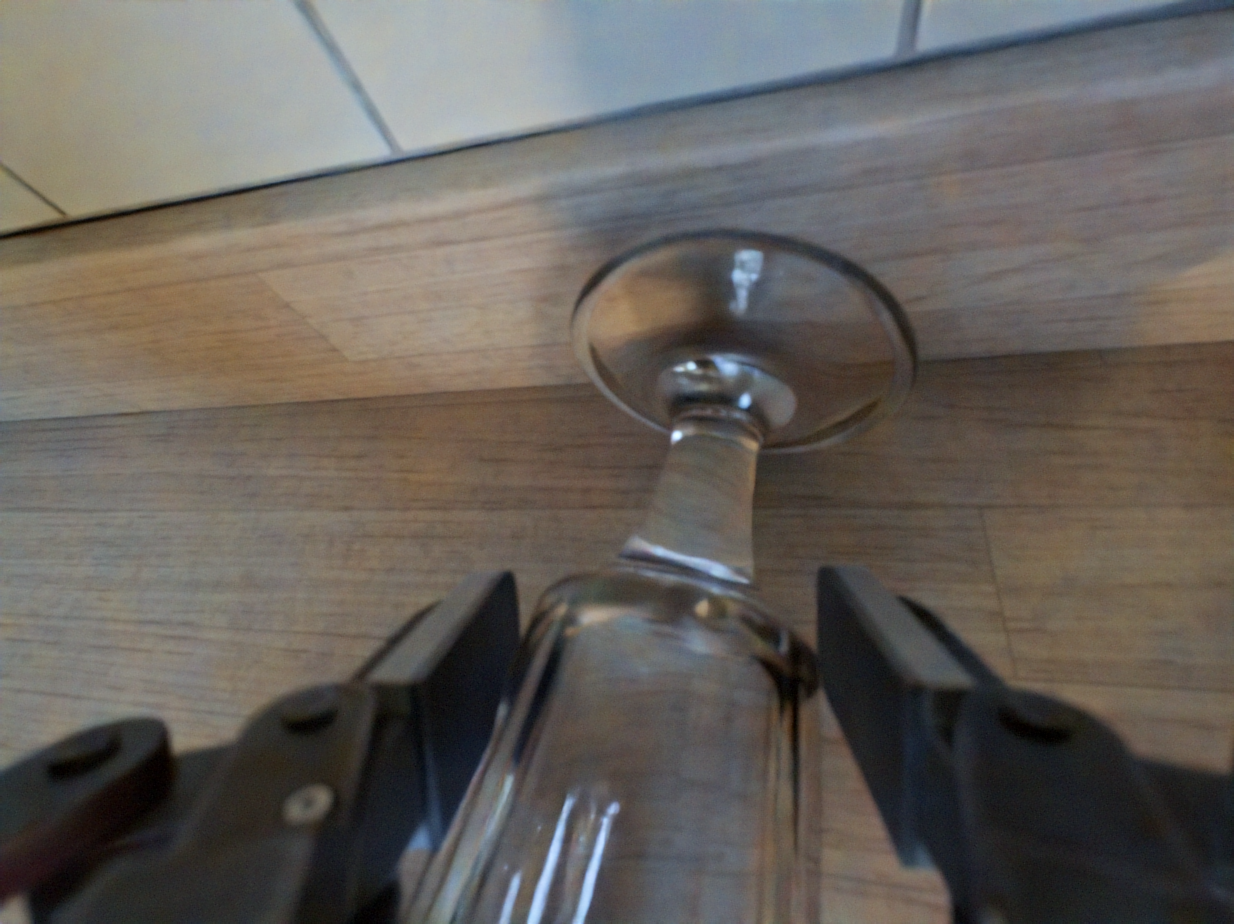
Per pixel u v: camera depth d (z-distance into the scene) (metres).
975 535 0.134
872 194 0.113
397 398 0.204
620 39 0.106
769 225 0.122
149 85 0.123
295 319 0.167
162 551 0.196
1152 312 0.134
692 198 0.118
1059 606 0.123
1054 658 0.119
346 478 0.191
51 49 0.118
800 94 0.110
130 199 0.152
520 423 0.184
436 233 0.132
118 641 0.182
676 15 0.102
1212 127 0.096
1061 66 0.097
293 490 0.195
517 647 0.099
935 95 0.101
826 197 0.114
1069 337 0.144
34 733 0.173
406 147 0.130
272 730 0.053
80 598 0.195
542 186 0.119
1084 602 0.123
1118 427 0.138
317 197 0.137
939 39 0.101
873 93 0.105
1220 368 0.139
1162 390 0.140
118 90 0.124
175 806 0.051
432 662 0.066
